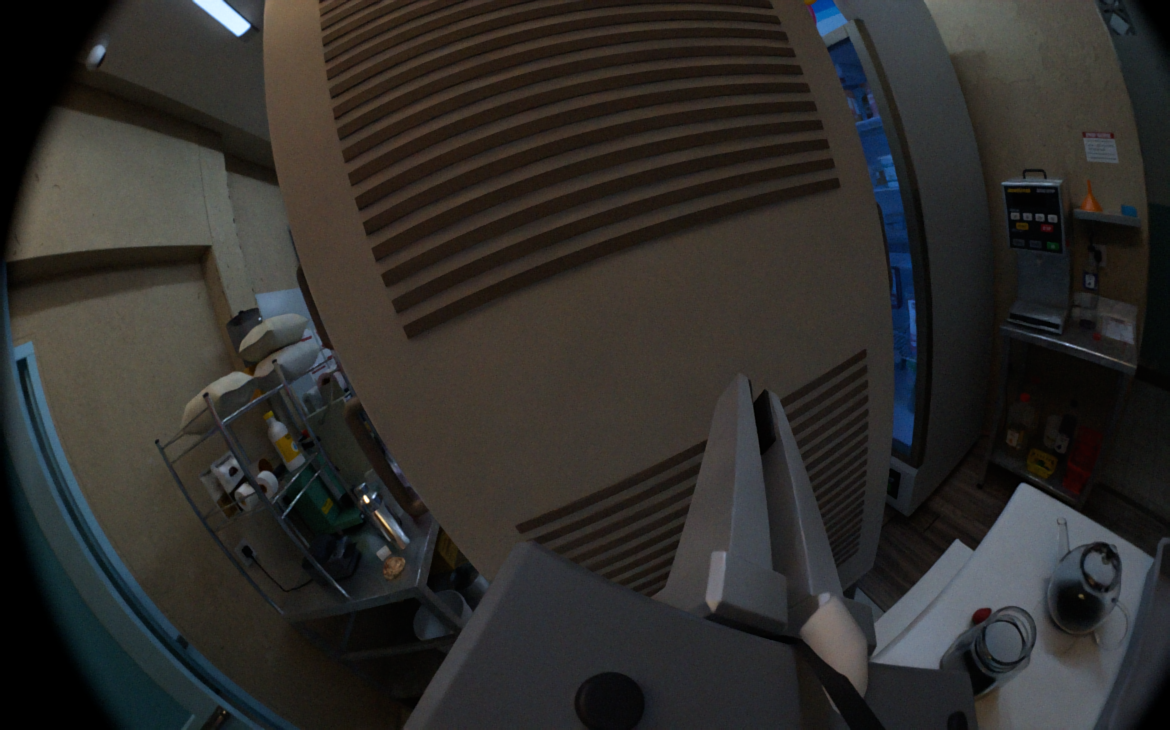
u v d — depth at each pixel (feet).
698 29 0.836
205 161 2.293
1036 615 0.553
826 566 0.200
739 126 0.969
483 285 0.903
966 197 2.564
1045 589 0.605
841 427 1.425
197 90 1.313
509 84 0.764
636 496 1.195
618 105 0.859
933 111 2.171
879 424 1.525
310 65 0.548
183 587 1.162
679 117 0.911
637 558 1.287
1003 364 2.795
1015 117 1.946
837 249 1.186
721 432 0.354
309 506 3.255
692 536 0.253
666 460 1.189
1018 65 1.438
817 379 1.297
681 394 1.147
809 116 1.020
